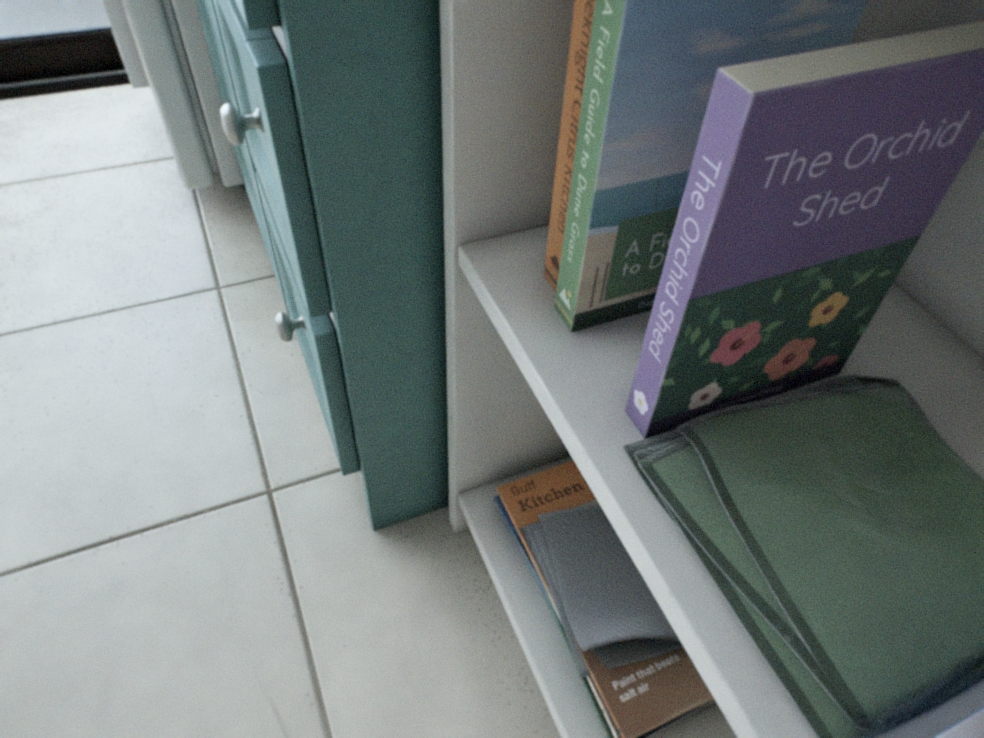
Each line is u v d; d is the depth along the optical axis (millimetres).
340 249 558
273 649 769
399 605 806
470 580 830
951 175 361
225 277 1162
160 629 778
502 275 526
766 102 276
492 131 490
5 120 1447
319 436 958
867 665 336
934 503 395
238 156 1139
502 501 769
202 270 1171
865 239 371
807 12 377
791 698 331
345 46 452
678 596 364
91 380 1007
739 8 358
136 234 1226
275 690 741
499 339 646
